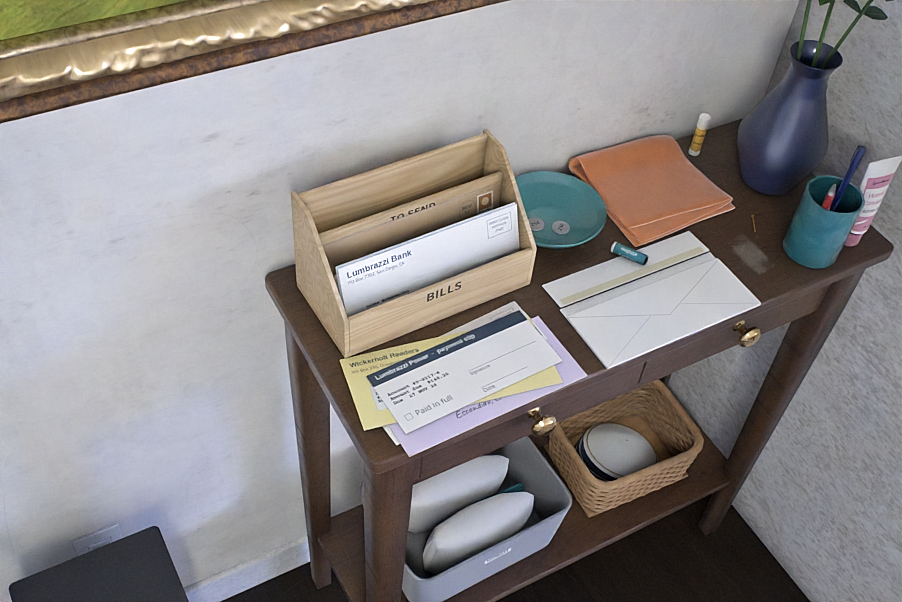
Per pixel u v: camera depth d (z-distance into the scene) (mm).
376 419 1120
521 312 1241
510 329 1221
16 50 882
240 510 1655
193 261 1213
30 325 1156
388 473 1147
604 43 1306
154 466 1457
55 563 1502
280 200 1214
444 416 1131
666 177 1426
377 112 1193
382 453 1096
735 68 1485
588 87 1350
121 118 1025
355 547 1682
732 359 1865
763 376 1800
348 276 1136
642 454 1795
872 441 1608
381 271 1157
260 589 1833
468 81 1232
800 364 1558
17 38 885
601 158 1422
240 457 1549
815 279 1325
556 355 1200
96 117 1009
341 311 1129
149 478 1471
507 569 1676
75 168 1039
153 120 1045
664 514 1773
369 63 1135
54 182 1038
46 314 1156
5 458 1290
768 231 1381
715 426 1986
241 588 1815
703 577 1915
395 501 1203
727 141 1507
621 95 1397
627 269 1307
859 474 1661
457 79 1220
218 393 1413
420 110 1226
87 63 907
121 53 920
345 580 1641
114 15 918
